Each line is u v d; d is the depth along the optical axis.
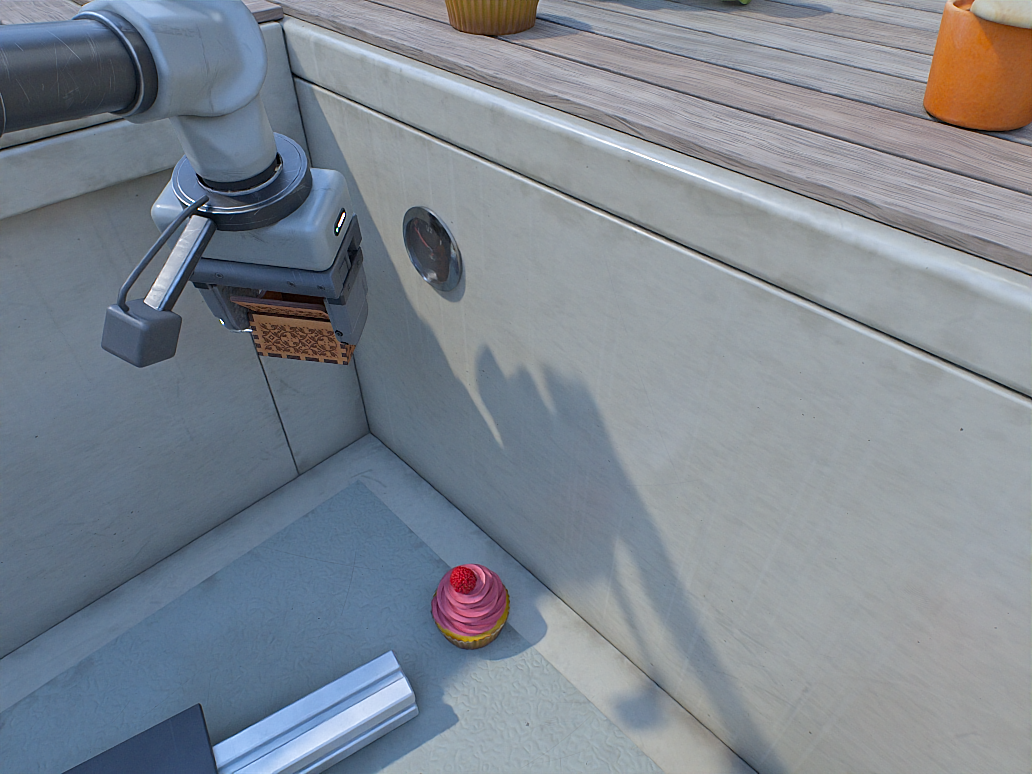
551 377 0.432
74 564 0.553
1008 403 0.235
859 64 0.367
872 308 0.254
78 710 0.515
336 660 0.544
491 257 0.417
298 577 0.601
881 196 0.248
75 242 0.436
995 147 0.282
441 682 0.531
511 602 0.584
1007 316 0.222
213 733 0.502
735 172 0.282
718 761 0.489
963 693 0.312
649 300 0.336
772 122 0.303
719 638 0.437
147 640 0.557
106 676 0.534
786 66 0.364
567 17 0.442
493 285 0.430
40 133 0.380
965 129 0.301
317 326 0.443
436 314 0.503
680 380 0.348
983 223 0.233
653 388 0.366
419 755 0.491
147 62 0.256
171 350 0.321
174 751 0.449
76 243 0.437
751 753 0.478
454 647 0.552
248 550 0.624
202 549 0.625
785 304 0.280
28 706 0.517
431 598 0.586
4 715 0.512
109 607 0.580
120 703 0.519
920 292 0.238
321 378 0.649
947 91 0.293
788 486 0.329
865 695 0.361
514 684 0.530
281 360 0.603
